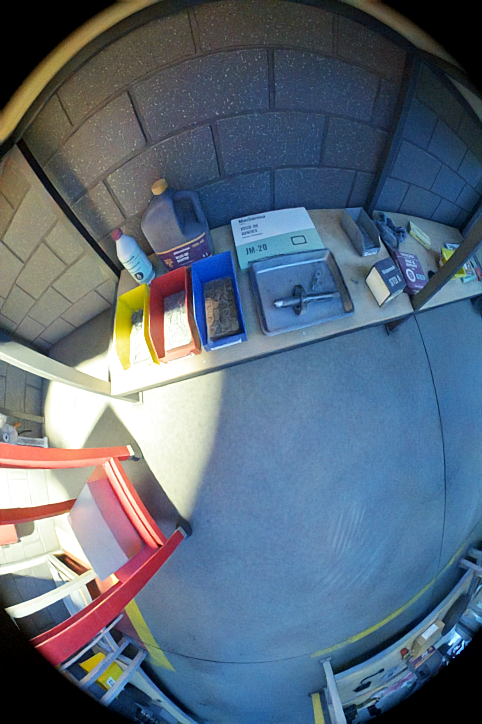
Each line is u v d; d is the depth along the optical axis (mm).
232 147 436
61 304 690
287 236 624
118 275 685
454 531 382
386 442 618
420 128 241
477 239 174
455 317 702
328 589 476
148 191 480
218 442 689
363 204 680
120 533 360
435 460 548
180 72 182
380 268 495
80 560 520
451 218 616
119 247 475
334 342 742
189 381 756
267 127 388
